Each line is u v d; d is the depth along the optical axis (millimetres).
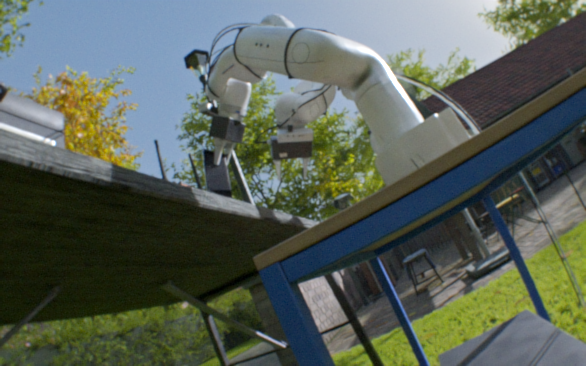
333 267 477
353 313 876
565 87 234
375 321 3156
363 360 1828
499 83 10388
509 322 694
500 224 841
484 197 873
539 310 746
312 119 790
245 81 753
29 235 243
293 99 784
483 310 1584
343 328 3693
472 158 262
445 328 1624
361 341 852
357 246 286
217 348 997
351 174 38280
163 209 335
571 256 1400
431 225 920
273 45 462
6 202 187
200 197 378
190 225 415
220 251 610
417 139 393
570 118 230
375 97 450
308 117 775
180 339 5766
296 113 776
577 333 704
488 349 620
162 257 488
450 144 371
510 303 1443
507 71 10864
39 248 274
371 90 454
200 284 860
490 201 864
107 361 4045
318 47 411
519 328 621
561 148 7778
